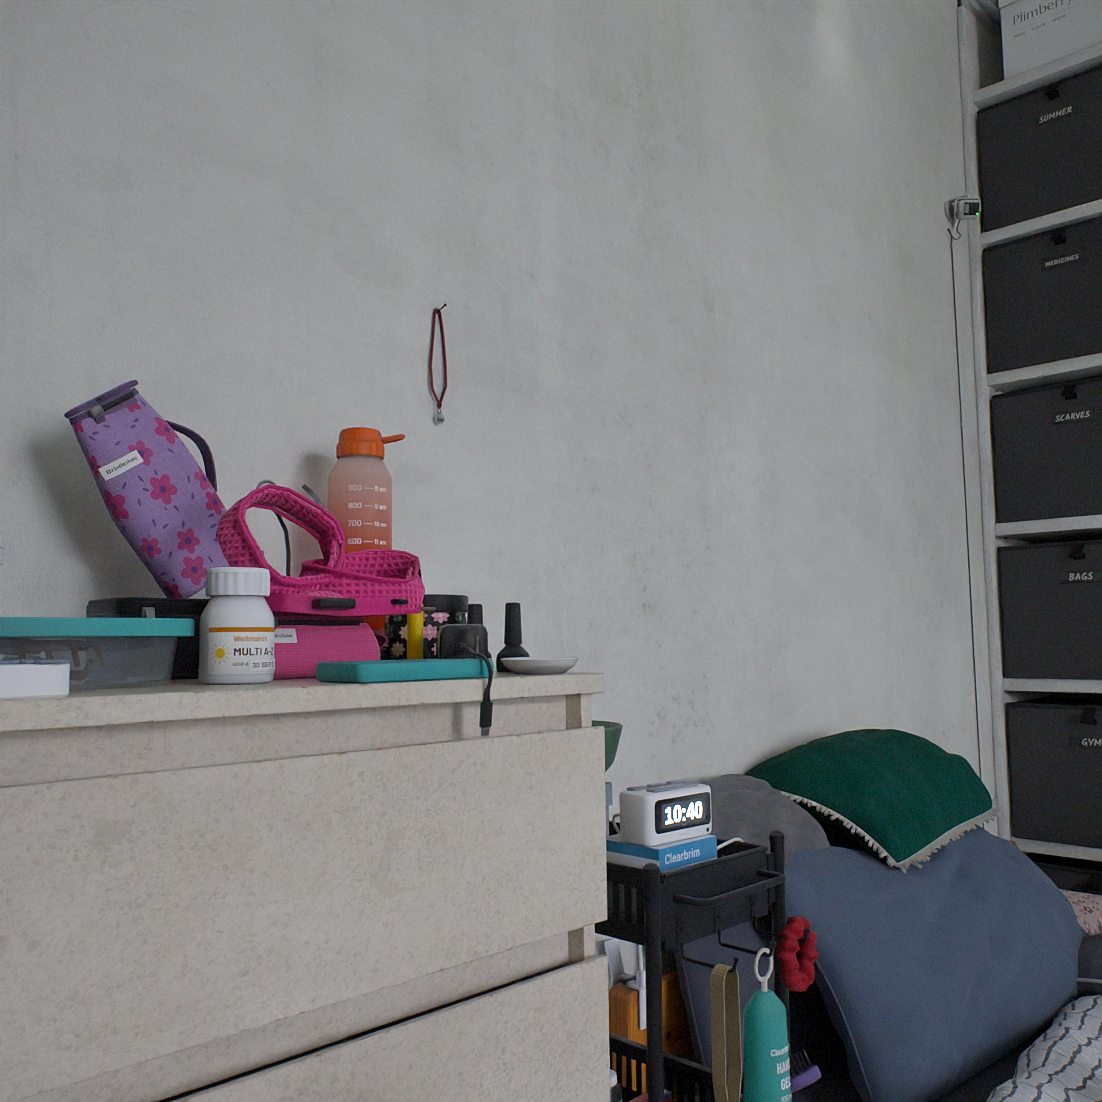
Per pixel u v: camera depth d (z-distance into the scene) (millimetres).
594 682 931
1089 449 2536
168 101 1126
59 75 1042
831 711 2059
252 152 1197
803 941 1053
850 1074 1398
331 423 1248
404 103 1369
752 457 1917
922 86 2613
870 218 2345
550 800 880
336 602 839
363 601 869
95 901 603
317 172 1260
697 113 1869
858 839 1647
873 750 1776
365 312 1297
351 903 729
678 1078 1190
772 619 1927
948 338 2616
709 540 1799
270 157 1214
